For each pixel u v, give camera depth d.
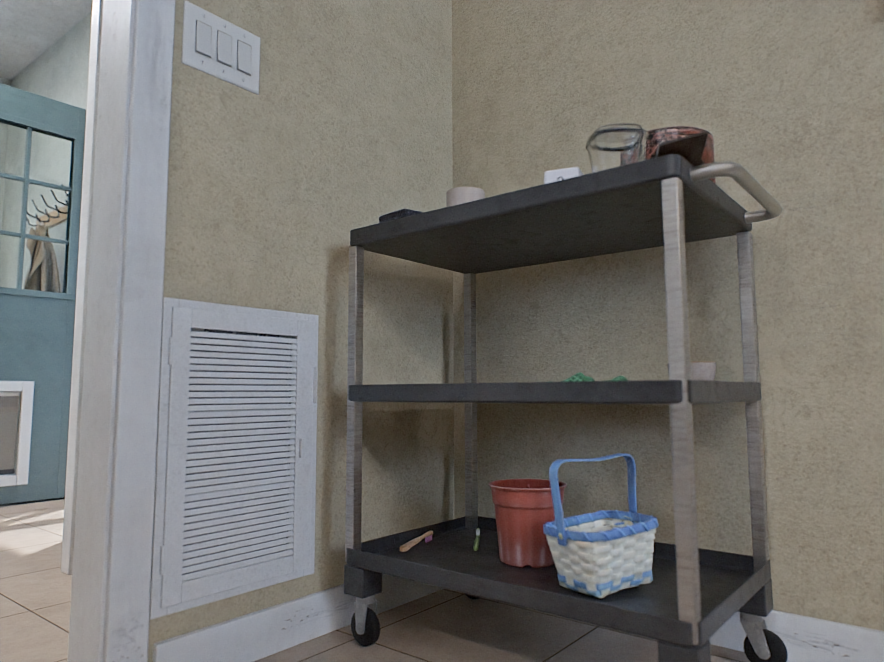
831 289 1.244
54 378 3.174
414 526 1.647
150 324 1.127
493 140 1.791
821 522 1.225
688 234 1.307
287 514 1.337
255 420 1.289
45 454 3.121
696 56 1.447
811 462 1.243
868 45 1.237
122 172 1.123
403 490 1.624
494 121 1.794
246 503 1.262
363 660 1.248
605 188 1.023
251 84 1.339
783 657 1.169
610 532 1.072
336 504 1.450
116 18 1.189
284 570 1.318
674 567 1.282
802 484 1.250
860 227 1.222
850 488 1.200
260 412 1.301
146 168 1.141
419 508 1.667
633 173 0.995
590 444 1.537
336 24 1.550
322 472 1.424
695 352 1.398
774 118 1.333
